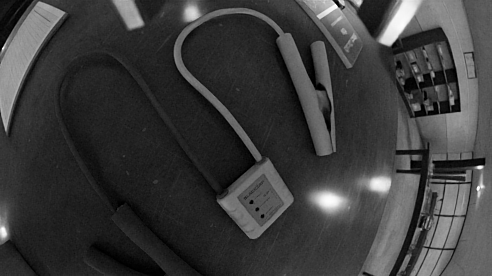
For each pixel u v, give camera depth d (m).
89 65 0.138
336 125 0.281
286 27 0.250
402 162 2.566
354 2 0.367
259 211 0.190
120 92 0.155
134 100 0.161
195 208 0.182
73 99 0.131
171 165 0.175
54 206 0.111
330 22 0.286
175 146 0.177
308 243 0.247
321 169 0.260
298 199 0.239
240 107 0.209
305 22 0.271
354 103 0.313
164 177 0.171
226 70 0.204
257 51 0.223
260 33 0.228
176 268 0.143
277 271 0.221
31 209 0.086
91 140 0.140
